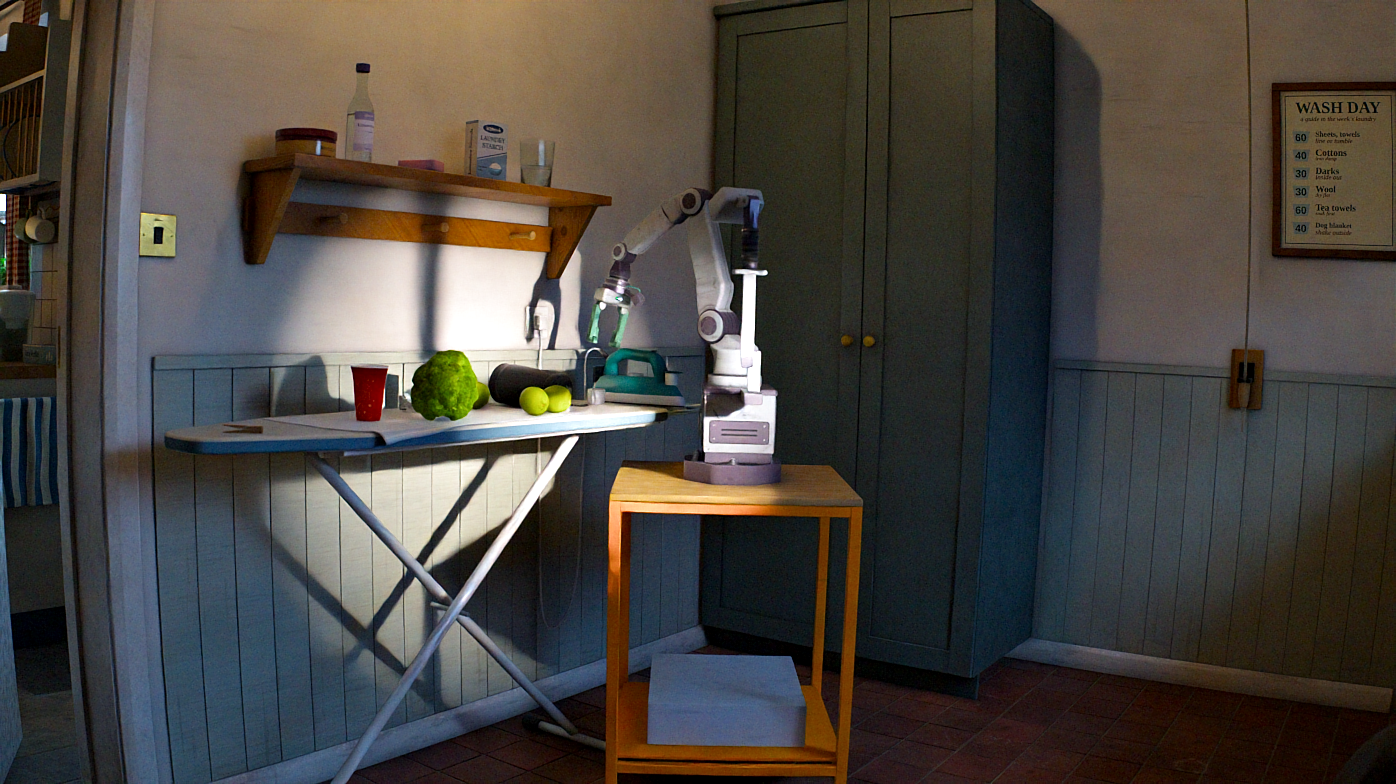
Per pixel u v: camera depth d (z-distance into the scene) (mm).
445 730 2793
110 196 1991
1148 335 3381
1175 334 3331
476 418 2339
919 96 3225
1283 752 2700
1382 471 2961
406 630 2692
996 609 3308
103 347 2005
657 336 3475
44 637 3235
